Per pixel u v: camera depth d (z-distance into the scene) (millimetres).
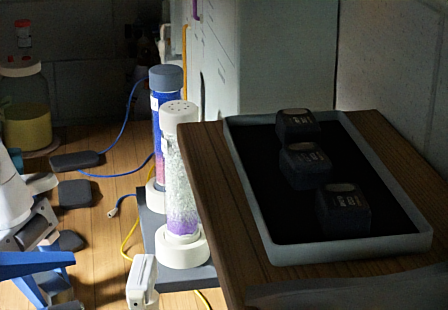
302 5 749
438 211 505
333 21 762
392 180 516
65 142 1606
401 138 616
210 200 520
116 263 1183
